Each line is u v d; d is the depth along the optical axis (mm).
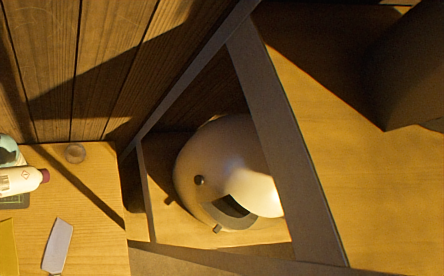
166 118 599
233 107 553
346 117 217
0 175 345
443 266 175
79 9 296
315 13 260
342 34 251
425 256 178
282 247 1493
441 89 168
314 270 199
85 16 294
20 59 367
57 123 604
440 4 173
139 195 853
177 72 415
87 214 652
